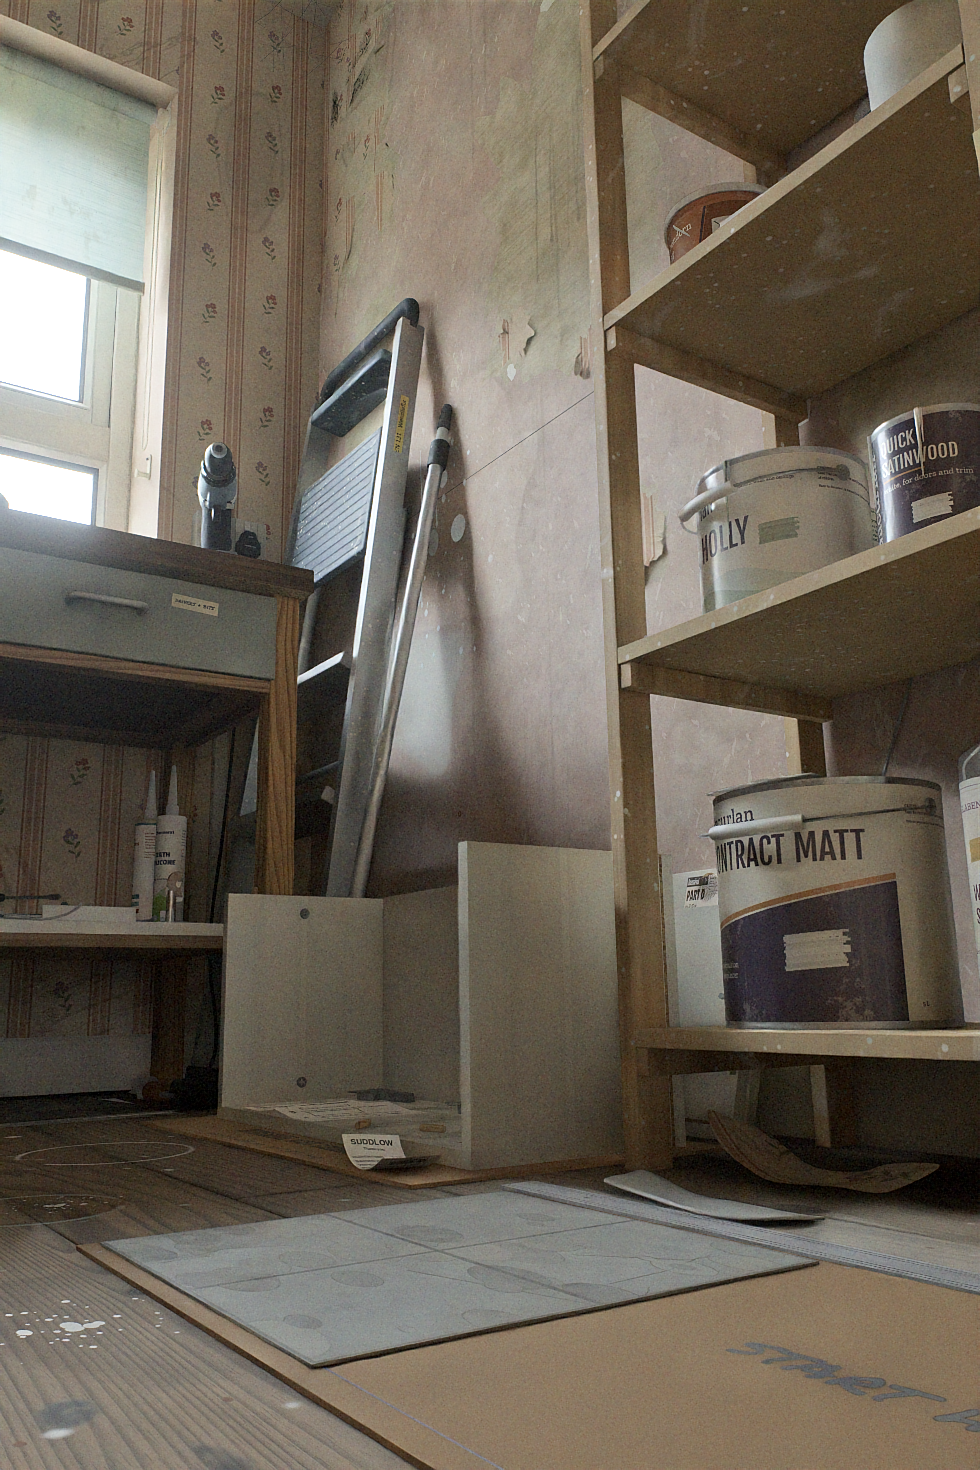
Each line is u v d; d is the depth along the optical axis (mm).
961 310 1142
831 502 1024
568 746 1628
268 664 1749
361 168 2448
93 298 2509
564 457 1712
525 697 1730
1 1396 452
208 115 2494
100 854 2070
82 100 2424
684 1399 427
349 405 2259
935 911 938
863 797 938
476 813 1809
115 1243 712
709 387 1232
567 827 1610
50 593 1586
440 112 2171
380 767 1788
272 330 2481
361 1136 1054
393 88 2360
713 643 1031
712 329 1168
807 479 1025
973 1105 1055
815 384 1277
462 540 1934
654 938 1053
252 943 1535
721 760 1374
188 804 2103
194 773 2121
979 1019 1062
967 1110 1059
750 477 1039
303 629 2270
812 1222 768
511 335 1872
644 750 1090
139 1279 627
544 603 1715
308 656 2257
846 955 912
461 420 1980
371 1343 497
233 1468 378
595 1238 704
